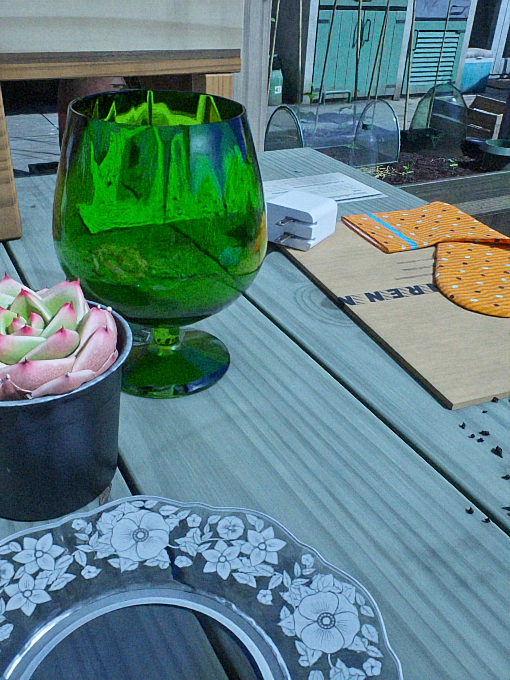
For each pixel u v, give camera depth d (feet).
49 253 1.565
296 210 1.576
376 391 1.126
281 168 2.287
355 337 1.284
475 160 8.524
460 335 1.284
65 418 0.752
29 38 1.681
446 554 0.821
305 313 1.361
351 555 0.813
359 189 2.091
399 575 0.790
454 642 0.715
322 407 1.079
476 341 1.266
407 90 10.365
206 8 1.863
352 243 1.675
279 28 15.905
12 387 0.700
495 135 11.230
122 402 1.065
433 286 1.474
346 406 1.084
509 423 1.065
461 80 18.164
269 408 1.069
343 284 1.461
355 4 15.127
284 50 15.919
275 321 1.337
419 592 0.770
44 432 0.747
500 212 8.019
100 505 0.864
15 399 0.716
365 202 2.007
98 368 0.771
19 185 1.994
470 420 1.067
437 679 0.677
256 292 1.436
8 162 1.524
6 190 1.551
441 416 1.072
